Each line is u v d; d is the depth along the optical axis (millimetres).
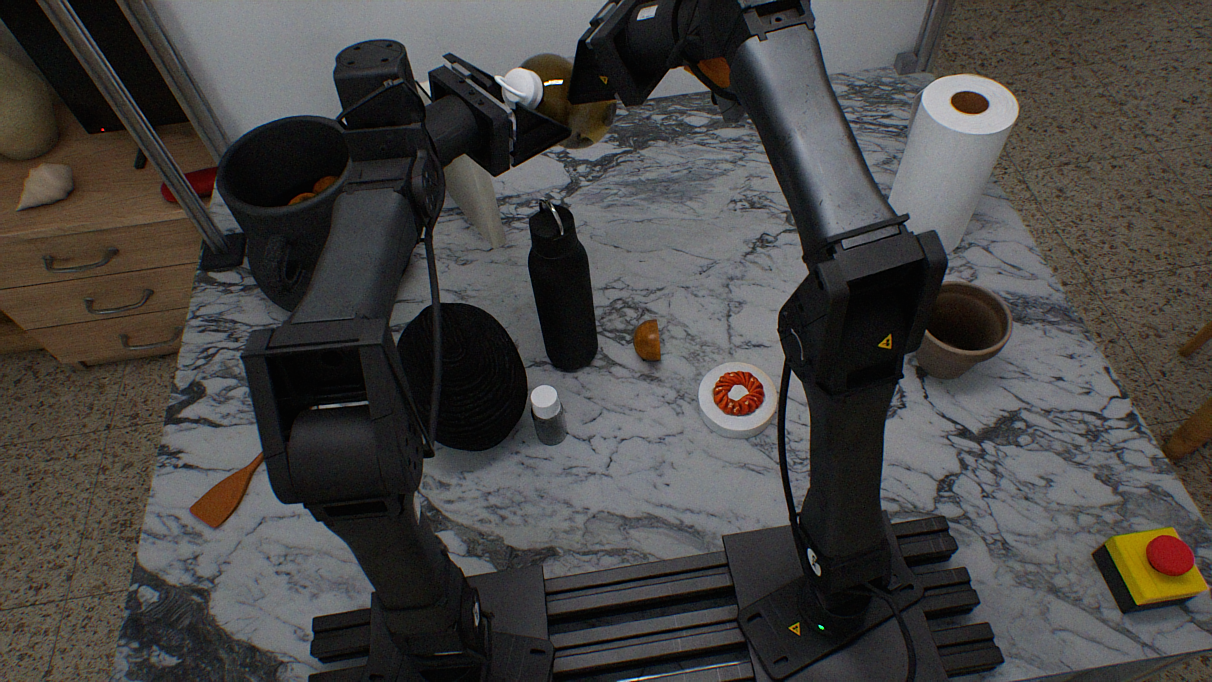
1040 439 984
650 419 1024
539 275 913
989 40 2575
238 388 1081
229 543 953
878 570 729
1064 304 1099
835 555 701
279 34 1195
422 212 680
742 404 990
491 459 1002
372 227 605
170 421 1055
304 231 989
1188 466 1708
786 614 822
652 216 1229
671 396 1043
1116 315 1939
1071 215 2130
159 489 999
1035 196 2176
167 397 1926
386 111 688
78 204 1604
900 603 823
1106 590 877
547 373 1072
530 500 968
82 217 1582
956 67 2505
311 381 537
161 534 964
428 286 1169
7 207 1608
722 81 707
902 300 586
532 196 1266
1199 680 1469
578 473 985
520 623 838
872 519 691
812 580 761
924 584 849
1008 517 929
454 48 1256
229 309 1160
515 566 921
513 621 840
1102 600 871
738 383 1016
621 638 833
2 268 1649
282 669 868
